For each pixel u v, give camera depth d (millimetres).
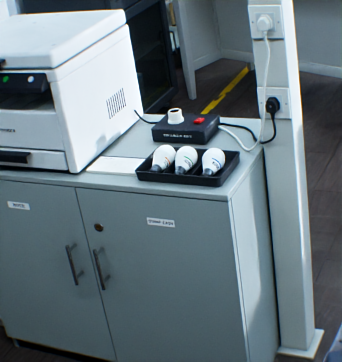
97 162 2005
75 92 1916
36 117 1925
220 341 1990
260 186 1957
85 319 2198
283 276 2116
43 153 1974
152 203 1855
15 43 1945
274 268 2135
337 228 2847
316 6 3753
